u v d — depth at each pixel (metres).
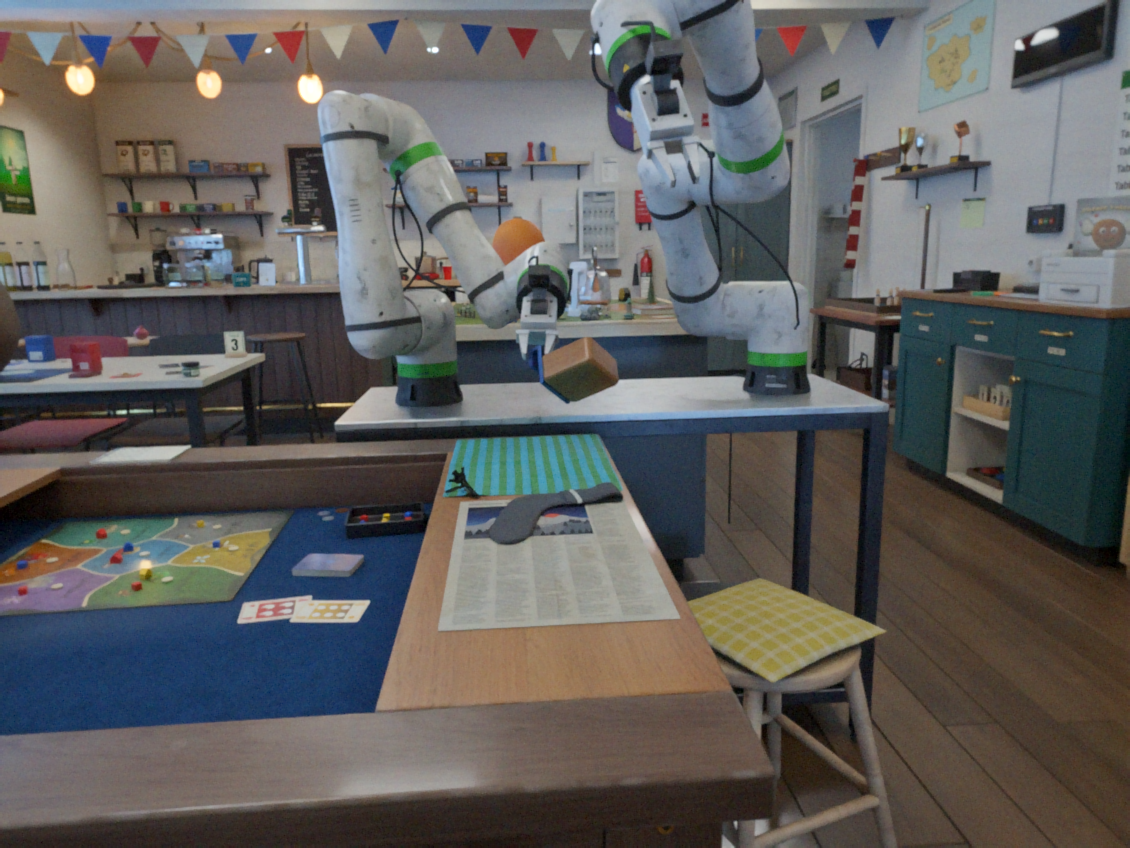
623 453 2.666
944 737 1.881
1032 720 1.943
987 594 2.639
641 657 0.735
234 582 1.164
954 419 3.649
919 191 4.727
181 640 0.995
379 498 1.515
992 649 2.283
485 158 7.046
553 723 0.636
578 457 1.449
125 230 7.070
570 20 4.634
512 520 1.101
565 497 1.184
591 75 6.931
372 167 1.588
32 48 5.731
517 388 2.013
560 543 1.025
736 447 4.650
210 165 7.014
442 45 5.837
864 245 5.467
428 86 7.012
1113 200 2.763
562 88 7.093
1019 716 1.960
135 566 1.235
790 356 1.832
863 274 5.497
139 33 5.393
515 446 1.545
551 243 1.678
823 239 7.508
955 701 2.028
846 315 4.459
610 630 0.789
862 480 1.766
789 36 4.640
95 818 0.543
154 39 4.418
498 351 2.571
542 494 1.219
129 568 1.227
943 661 2.222
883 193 5.172
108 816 0.544
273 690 0.875
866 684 1.835
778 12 4.575
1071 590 2.658
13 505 1.469
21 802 0.559
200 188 7.045
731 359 7.060
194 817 0.547
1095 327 2.713
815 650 1.316
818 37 5.856
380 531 1.345
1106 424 2.723
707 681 0.692
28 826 0.540
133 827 0.545
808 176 6.603
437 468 1.511
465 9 4.388
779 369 1.837
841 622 1.396
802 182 6.639
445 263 7.308
